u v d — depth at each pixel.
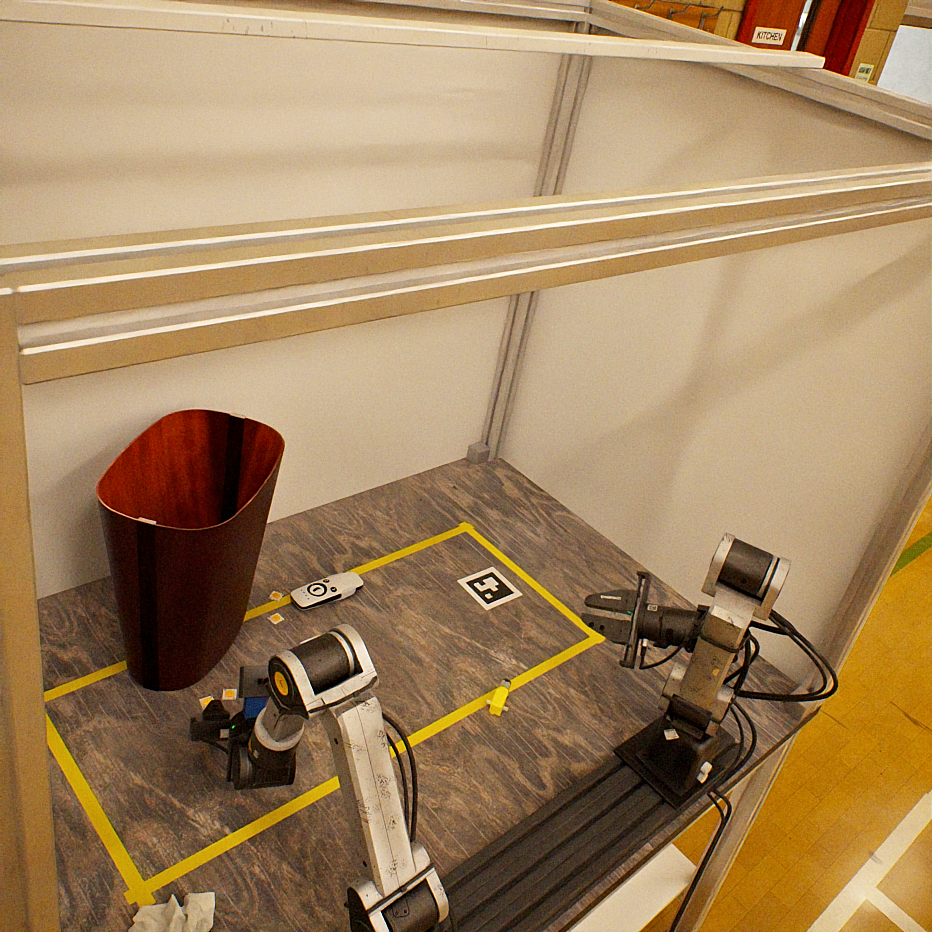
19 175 1.195
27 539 0.383
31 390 1.349
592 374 1.918
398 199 1.642
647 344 1.797
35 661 0.416
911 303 1.413
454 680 1.562
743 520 1.725
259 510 1.392
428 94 1.574
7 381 0.344
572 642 1.697
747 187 0.682
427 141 1.622
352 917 1.003
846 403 1.526
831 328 1.516
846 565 1.591
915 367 1.430
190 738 1.364
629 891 1.918
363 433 1.878
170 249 0.390
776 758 1.716
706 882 1.920
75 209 1.264
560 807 1.344
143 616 1.339
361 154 1.541
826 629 1.647
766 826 2.421
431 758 1.417
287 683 0.985
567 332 1.943
